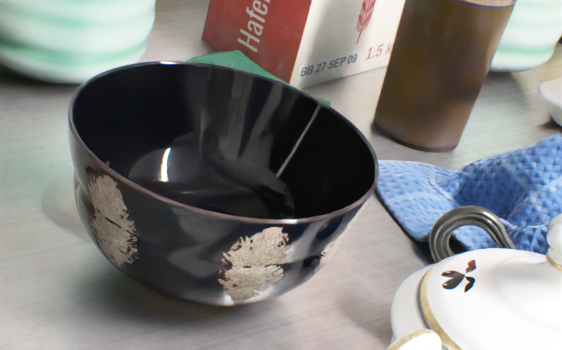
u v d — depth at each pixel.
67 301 0.574
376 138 0.797
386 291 0.645
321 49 0.828
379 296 0.639
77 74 0.725
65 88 0.756
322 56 0.834
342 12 0.825
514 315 0.456
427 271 0.498
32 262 0.594
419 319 0.468
